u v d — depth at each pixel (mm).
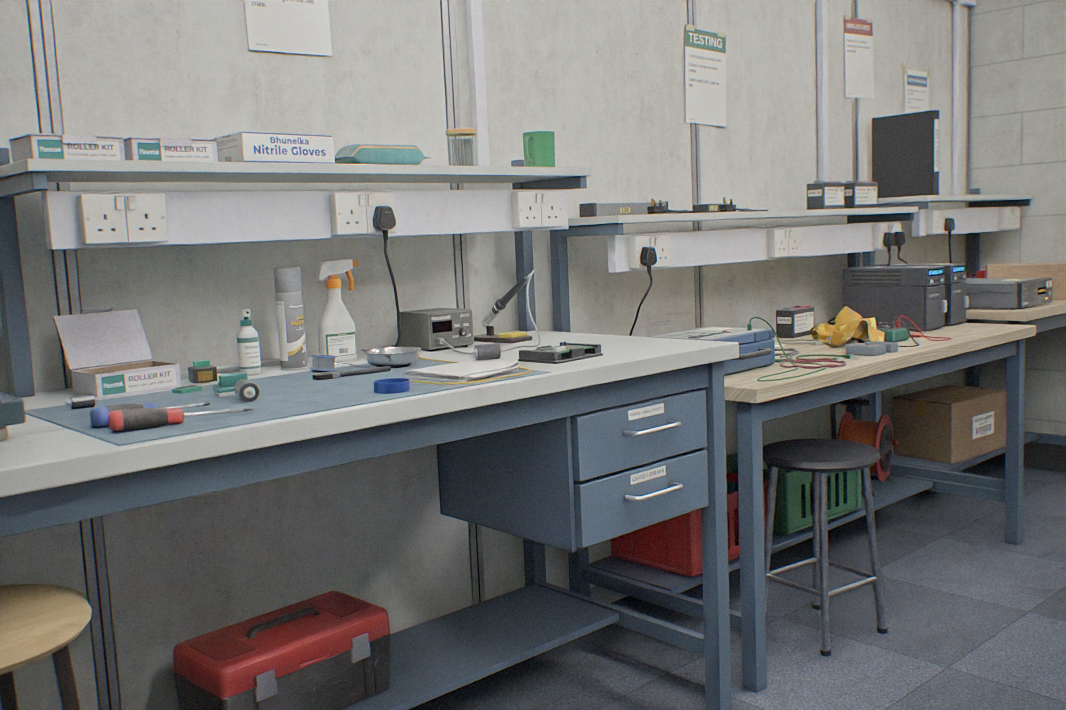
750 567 2421
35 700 1976
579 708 2414
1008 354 3343
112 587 2065
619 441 2035
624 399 2051
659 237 2732
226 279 2192
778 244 3109
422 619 2608
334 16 2332
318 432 1533
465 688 2549
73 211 1739
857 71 3856
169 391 1846
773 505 2791
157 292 2091
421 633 2457
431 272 2562
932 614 2890
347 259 2202
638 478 2081
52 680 1996
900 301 3376
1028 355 4448
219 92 2156
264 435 1473
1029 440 4304
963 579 3157
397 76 2458
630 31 3003
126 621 2088
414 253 2523
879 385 2782
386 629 2138
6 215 1832
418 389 1732
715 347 2183
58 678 1353
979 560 3324
